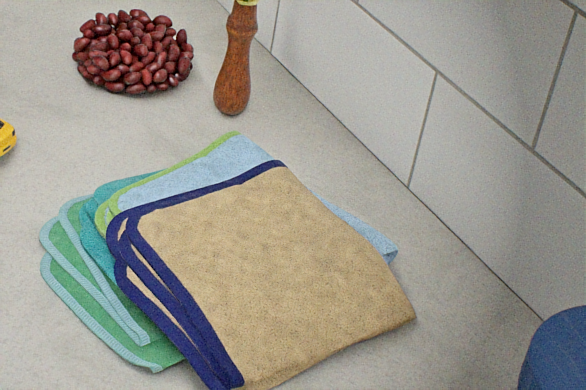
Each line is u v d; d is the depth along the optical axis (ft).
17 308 1.961
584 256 1.904
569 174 1.901
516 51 1.959
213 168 2.190
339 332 1.906
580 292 1.926
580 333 1.425
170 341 1.913
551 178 1.939
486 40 2.018
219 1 2.813
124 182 2.205
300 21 2.518
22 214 2.153
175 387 1.846
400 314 1.946
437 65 2.144
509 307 2.041
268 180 2.123
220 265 1.942
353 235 2.031
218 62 2.609
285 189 2.107
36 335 1.915
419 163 2.242
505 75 1.992
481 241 2.122
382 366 1.911
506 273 2.078
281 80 2.568
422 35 2.167
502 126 2.021
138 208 2.071
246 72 2.388
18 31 2.657
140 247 1.972
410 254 2.136
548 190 1.950
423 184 2.242
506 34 1.973
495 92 2.021
